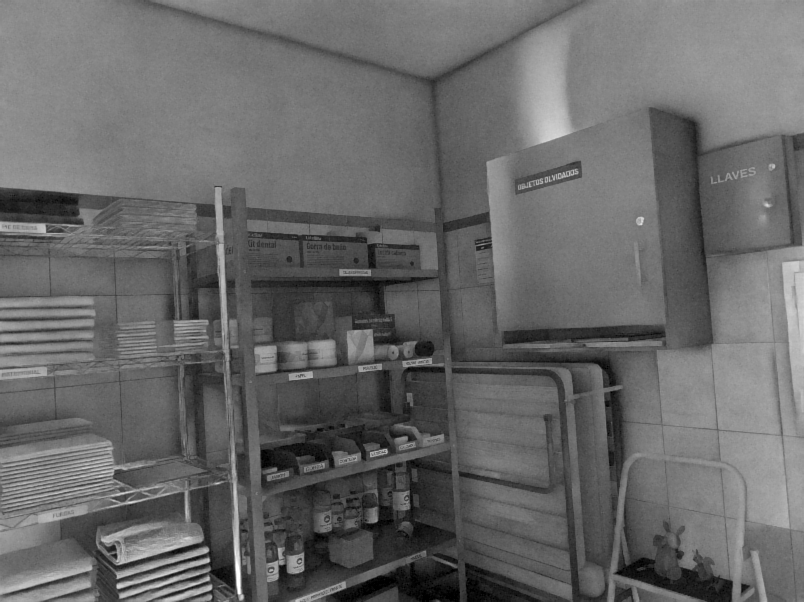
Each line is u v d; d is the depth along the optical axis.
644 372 2.296
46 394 1.951
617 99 2.352
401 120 3.002
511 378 2.323
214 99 2.385
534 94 2.657
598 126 2.063
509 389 2.300
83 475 1.611
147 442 2.137
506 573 2.335
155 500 2.141
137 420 2.121
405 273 2.345
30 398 1.922
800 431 1.887
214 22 2.407
